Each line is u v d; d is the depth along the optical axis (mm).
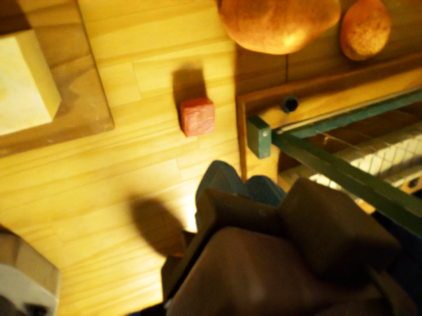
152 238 395
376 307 71
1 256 280
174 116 308
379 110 328
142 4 240
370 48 310
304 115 345
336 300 79
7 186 281
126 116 289
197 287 86
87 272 386
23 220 308
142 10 242
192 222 406
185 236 113
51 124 251
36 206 305
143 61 266
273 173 380
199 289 85
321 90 334
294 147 264
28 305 318
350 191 200
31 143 253
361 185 187
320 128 308
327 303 77
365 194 185
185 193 372
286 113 331
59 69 230
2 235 302
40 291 313
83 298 412
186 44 272
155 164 332
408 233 2502
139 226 375
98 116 263
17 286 297
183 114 294
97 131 270
